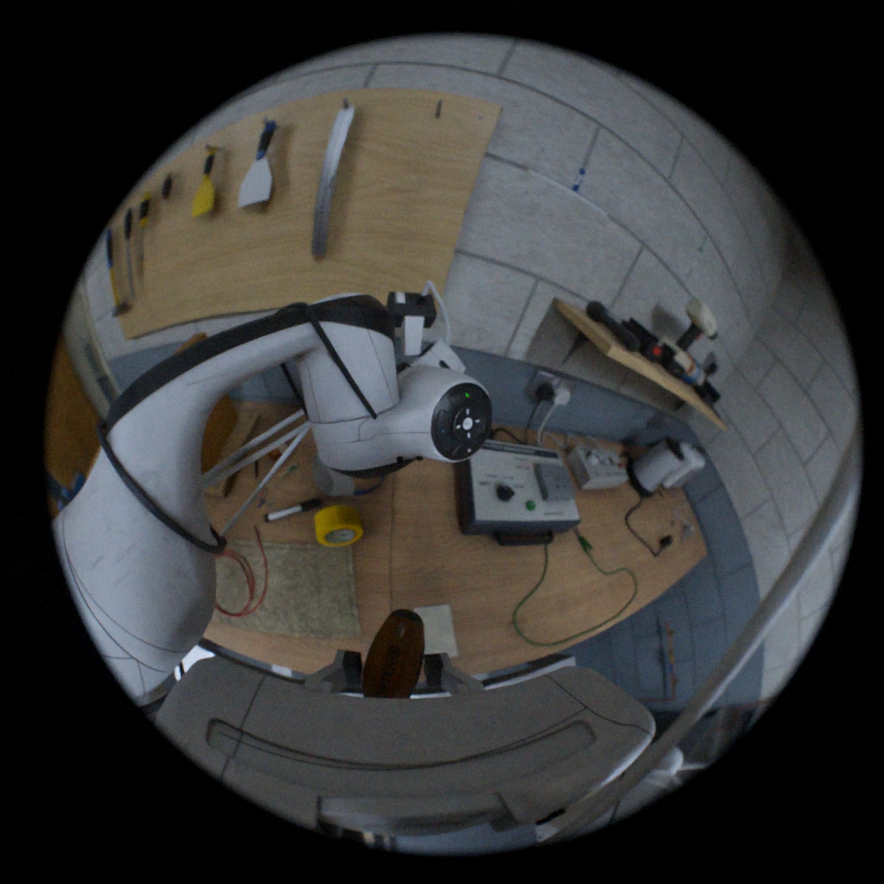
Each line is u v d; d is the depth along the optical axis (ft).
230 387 0.294
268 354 0.343
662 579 1.634
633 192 0.641
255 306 1.126
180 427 0.184
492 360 1.903
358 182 0.681
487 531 1.547
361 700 0.176
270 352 0.346
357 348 0.545
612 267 1.197
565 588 1.477
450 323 1.615
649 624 2.671
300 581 1.090
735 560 1.468
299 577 1.103
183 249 0.461
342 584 1.171
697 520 2.447
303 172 0.510
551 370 2.023
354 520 1.237
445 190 0.804
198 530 0.206
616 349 0.989
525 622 1.267
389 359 0.647
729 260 0.668
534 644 1.164
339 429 0.602
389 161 0.604
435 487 1.802
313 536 1.309
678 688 1.177
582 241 1.077
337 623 1.007
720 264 0.771
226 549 0.991
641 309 1.444
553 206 0.900
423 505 1.681
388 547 1.420
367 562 1.318
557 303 1.419
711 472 2.313
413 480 1.792
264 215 0.643
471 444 0.683
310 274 1.086
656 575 1.660
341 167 0.567
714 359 1.665
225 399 1.318
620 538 1.886
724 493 1.997
